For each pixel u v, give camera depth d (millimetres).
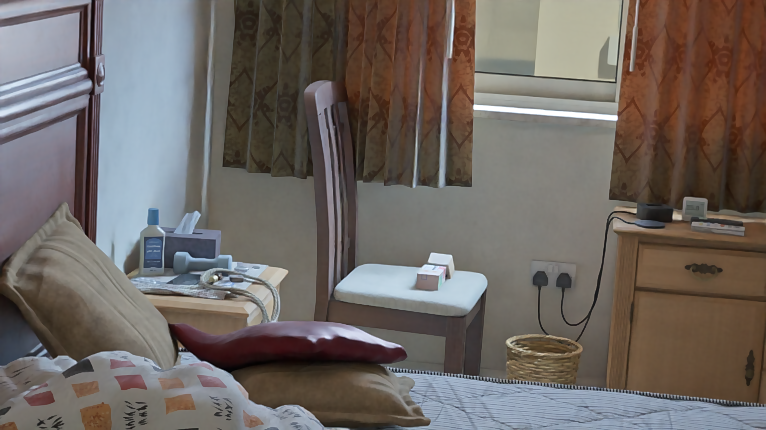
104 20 4380
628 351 5280
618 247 5205
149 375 2688
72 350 3565
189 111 5364
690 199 5331
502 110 5547
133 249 4845
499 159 5590
